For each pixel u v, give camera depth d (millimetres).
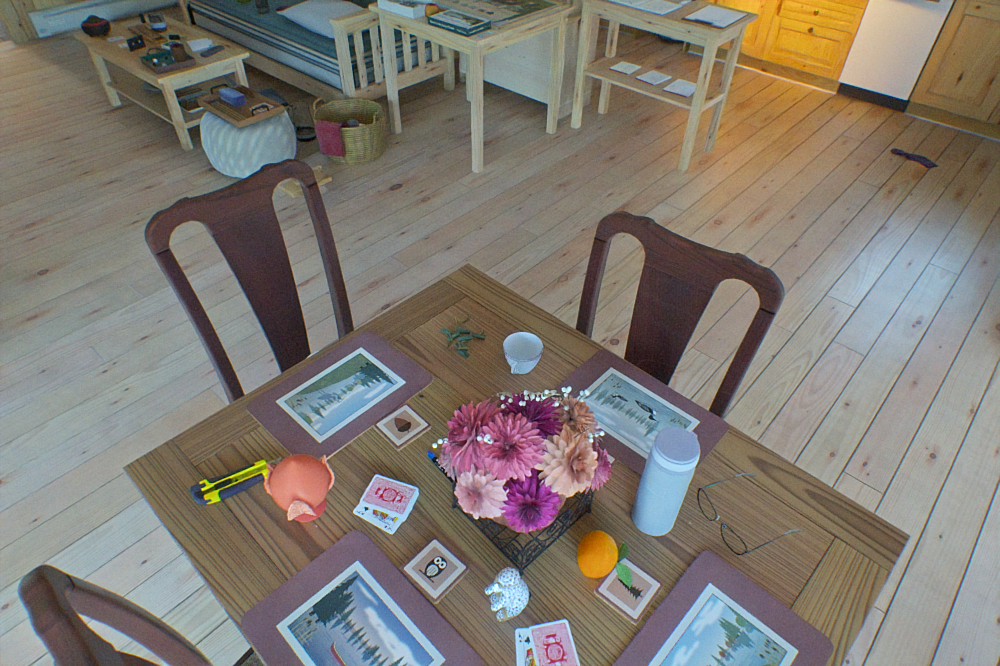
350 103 3685
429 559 1066
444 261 2946
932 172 3651
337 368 1388
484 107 4177
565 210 3284
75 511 1973
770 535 1120
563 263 2952
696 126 3444
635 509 1109
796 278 2902
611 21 3763
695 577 1056
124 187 3367
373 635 978
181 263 2898
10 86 4279
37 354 2462
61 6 4934
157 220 1355
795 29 4348
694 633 990
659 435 1001
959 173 3648
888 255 3047
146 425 2223
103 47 3662
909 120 4154
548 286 2826
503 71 4152
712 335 2612
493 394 1348
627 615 1004
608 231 1425
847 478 2115
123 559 1862
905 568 1903
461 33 3072
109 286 2769
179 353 2480
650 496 1046
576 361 1424
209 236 3056
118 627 928
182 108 3736
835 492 1187
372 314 2668
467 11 3325
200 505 1142
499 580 952
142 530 1930
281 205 3268
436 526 1121
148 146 3702
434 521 1128
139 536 1916
